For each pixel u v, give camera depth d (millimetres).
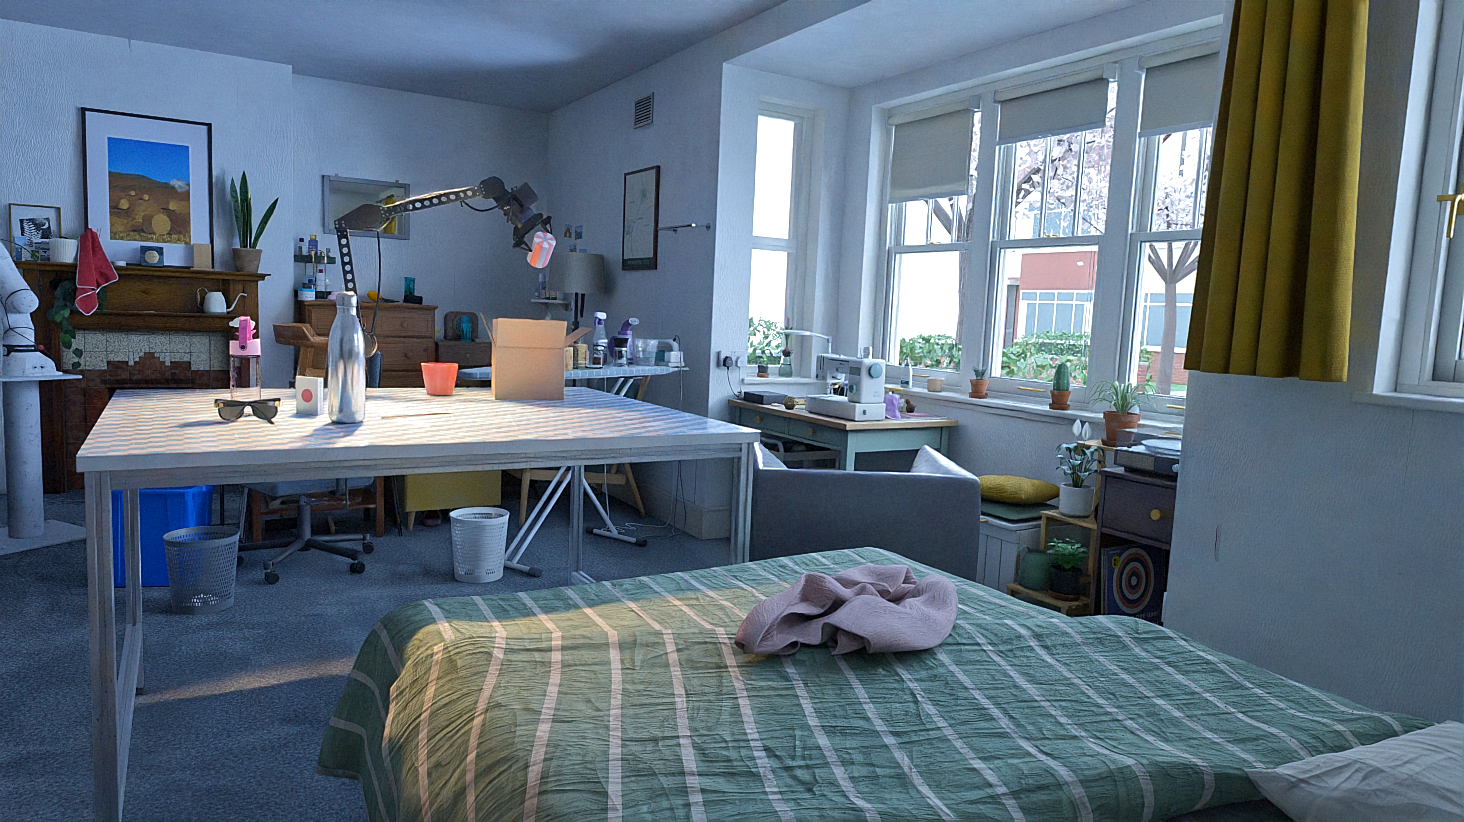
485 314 6591
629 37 4677
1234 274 2159
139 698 2641
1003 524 3419
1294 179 2036
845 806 988
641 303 5362
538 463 2027
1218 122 2222
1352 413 2101
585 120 6057
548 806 999
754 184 4684
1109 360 3686
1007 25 3752
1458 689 1934
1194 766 1112
